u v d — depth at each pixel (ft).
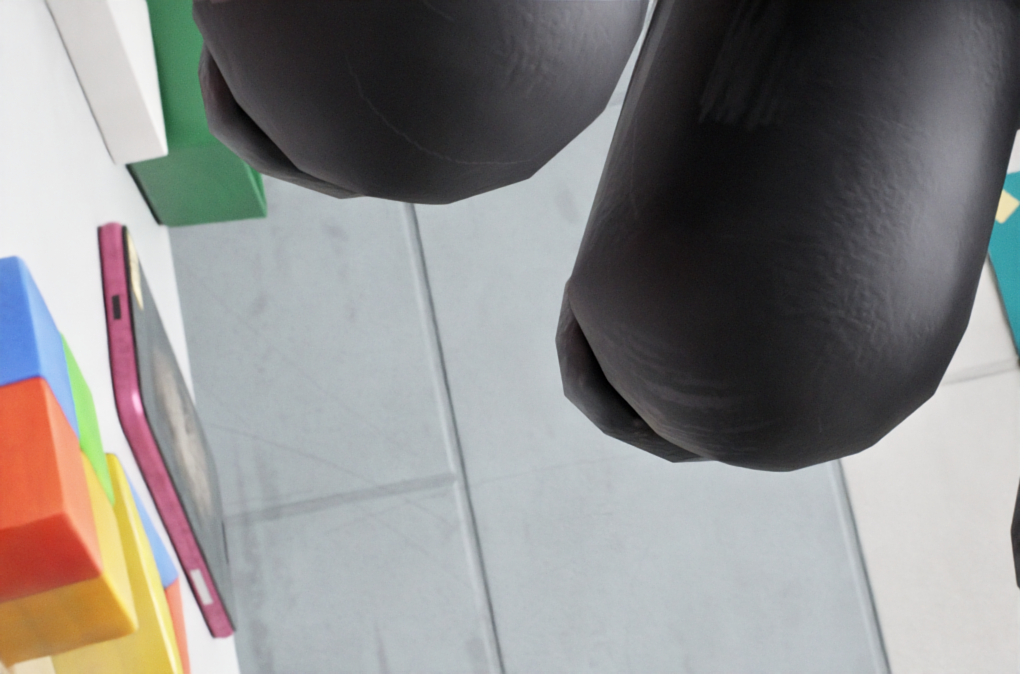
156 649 1.598
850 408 0.310
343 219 5.347
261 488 5.167
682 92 0.313
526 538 5.115
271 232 5.343
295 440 5.197
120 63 2.574
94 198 2.548
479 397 5.212
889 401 0.313
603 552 5.100
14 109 2.151
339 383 5.232
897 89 0.308
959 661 5.003
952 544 5.079
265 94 0.274
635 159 0.314
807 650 5.022
